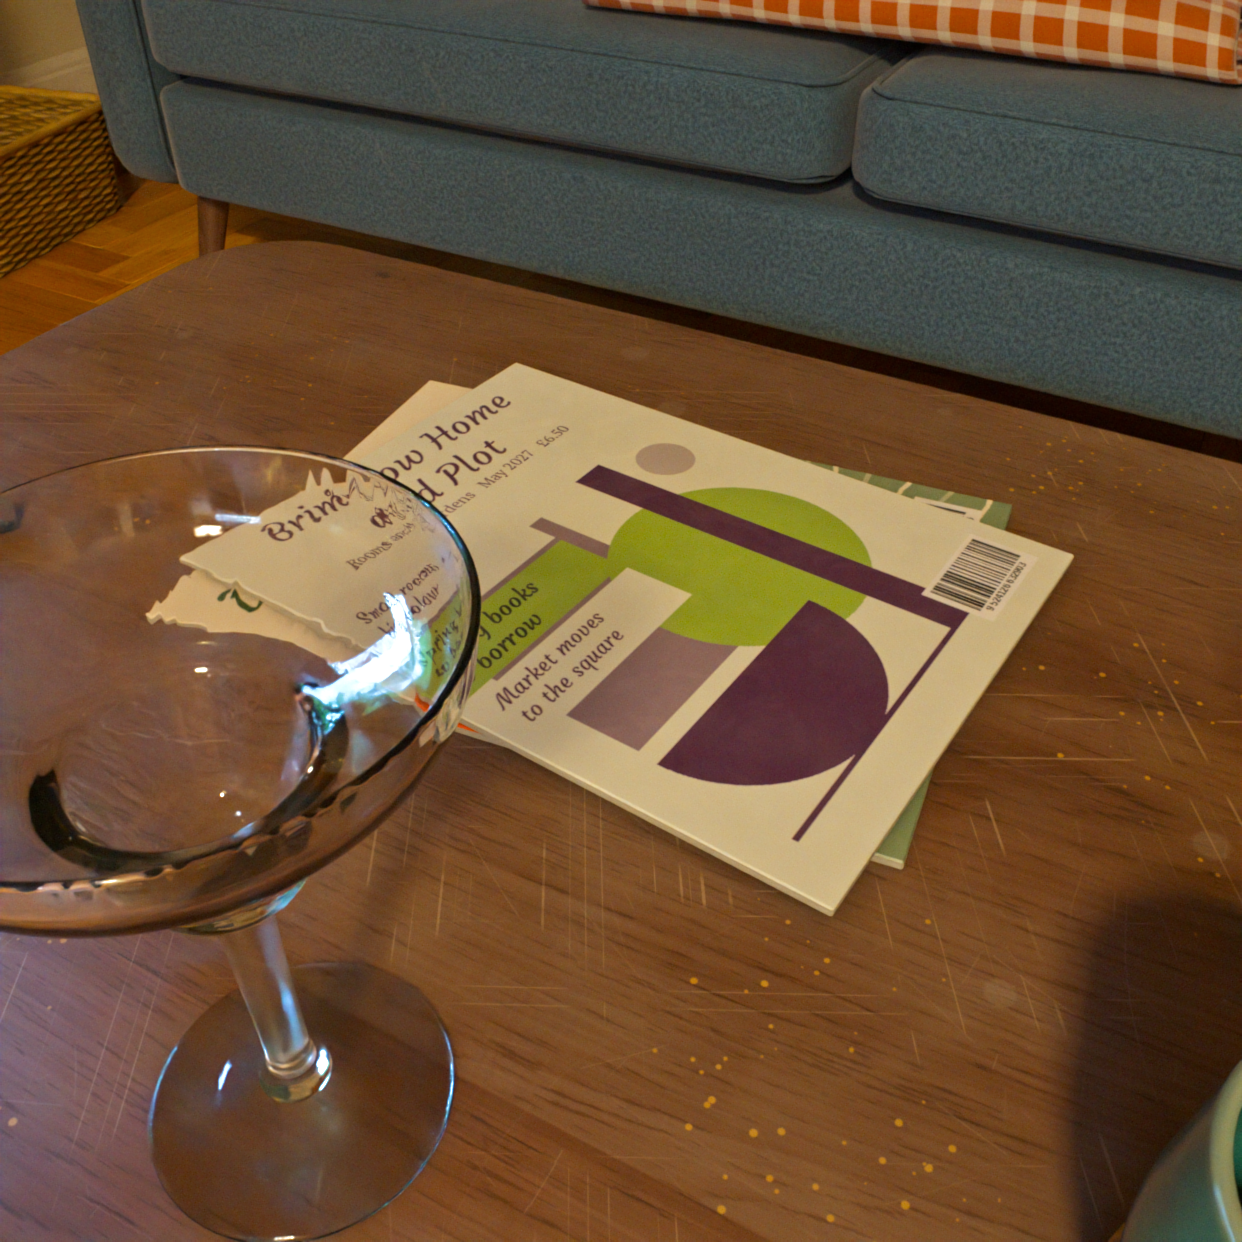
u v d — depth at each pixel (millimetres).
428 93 1197
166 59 1338
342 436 566
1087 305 1021
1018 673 438
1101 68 988
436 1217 288
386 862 372
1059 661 443
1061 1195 292
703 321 1598
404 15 1184
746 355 627
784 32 1096
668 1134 304
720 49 1063
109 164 1868
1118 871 368
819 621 448
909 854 374
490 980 339
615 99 1103
